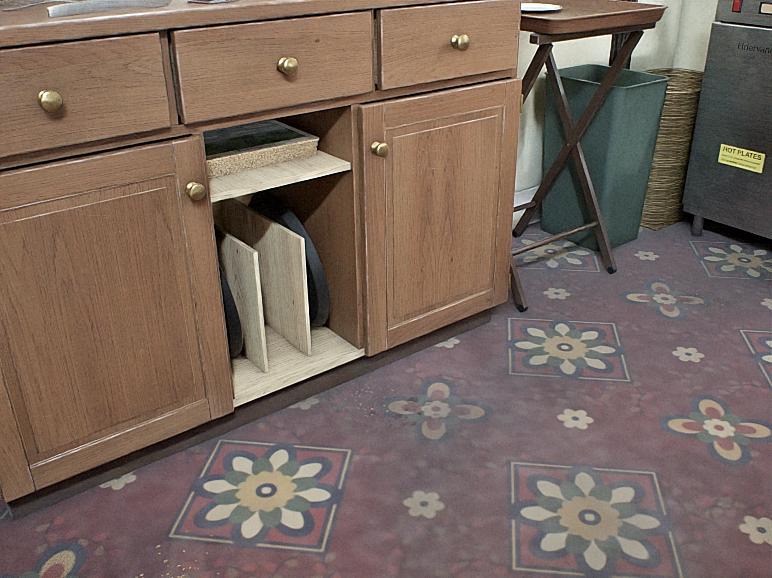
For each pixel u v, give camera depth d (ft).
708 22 9.312
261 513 4.782
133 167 4.231
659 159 8.623
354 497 4.907
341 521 4.713
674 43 9.718
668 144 8.519
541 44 6.128
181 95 4.264
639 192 8.344
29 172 3.898
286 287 5.811
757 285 7.605
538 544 4.521
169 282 4.627
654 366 6.274
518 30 5.764
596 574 4.306
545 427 5.551
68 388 4.461
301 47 4.613
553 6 7.330
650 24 6.749
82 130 3.991
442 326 6.331
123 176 4.214
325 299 5.706
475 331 6.833
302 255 5.469
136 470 5.162
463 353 6.495
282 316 6.018
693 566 4.345
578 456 5.250
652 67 9.607
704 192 8.314
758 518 4.680
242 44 4.373
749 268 7.968
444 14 5.194
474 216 6.097
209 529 4.659
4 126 3.749
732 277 7.777
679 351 6.482
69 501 4.888
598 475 5.069
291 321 5.911
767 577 4.259
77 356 4.425
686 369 6.226
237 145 5.226
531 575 4.308
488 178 6.040
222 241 5.584
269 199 5.728
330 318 6.156
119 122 4.097
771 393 5.898
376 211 5.443
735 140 7.854
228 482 5.047
